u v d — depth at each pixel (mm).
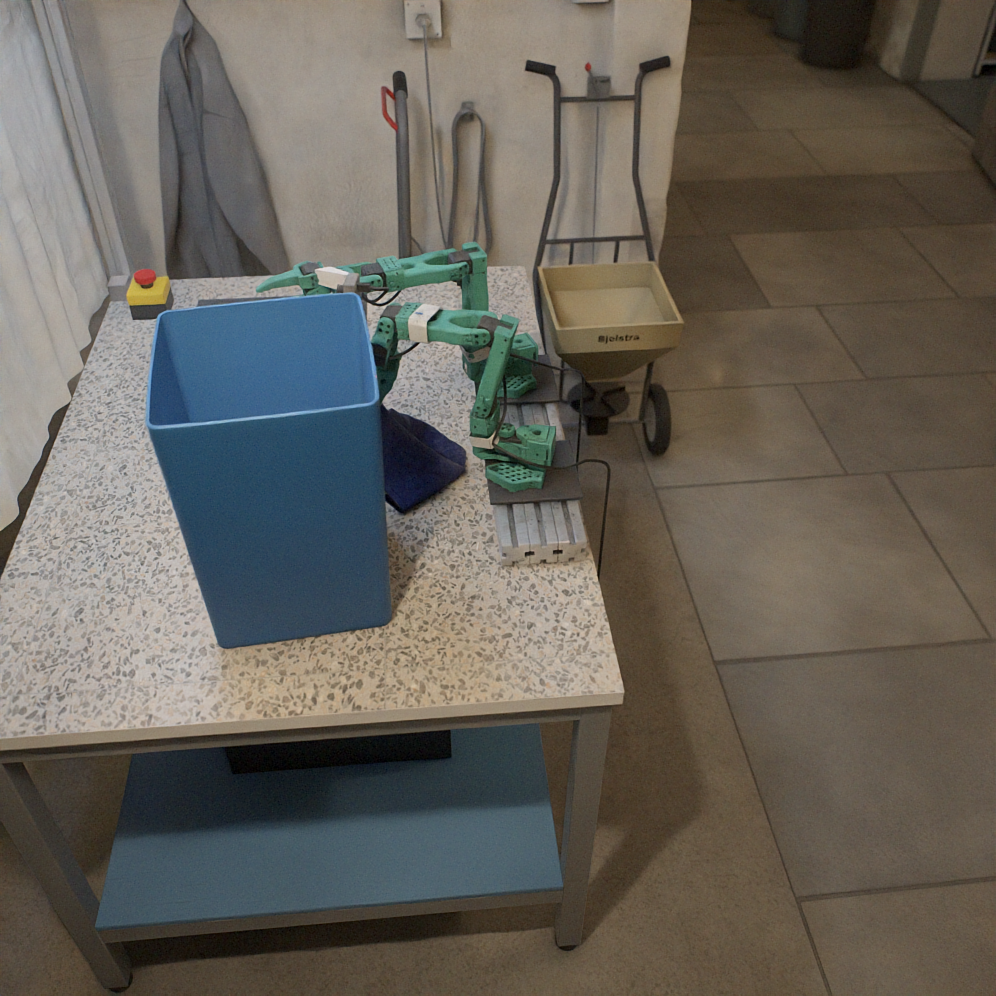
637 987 1671
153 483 1521
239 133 2365
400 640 1287
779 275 3539
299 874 1575
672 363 3106
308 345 1270
